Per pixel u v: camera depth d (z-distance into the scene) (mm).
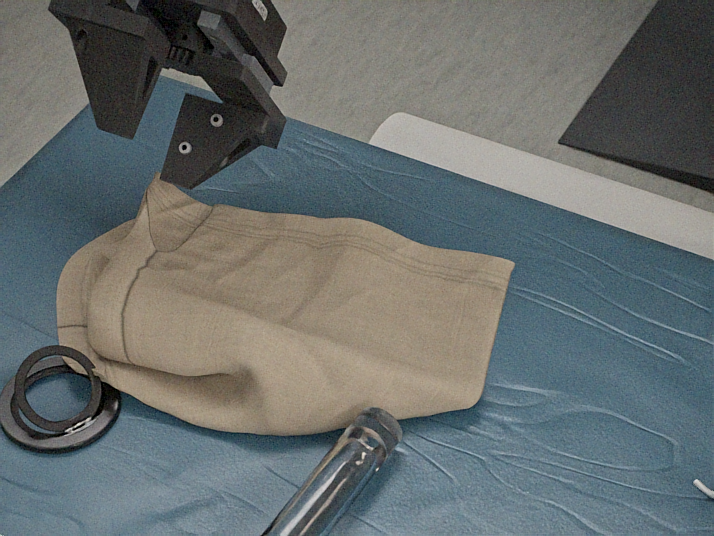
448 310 709
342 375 651
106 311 672
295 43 1898
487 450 655
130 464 657
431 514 634
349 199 766
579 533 625
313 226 742
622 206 844
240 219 751
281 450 659
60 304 721
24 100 1839
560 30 1900
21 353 702
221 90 692
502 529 627
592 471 646
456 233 747
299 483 647
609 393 675
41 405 681
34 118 1814
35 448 660
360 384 652
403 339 685
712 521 627
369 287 706
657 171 1706
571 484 642
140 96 619
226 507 639
